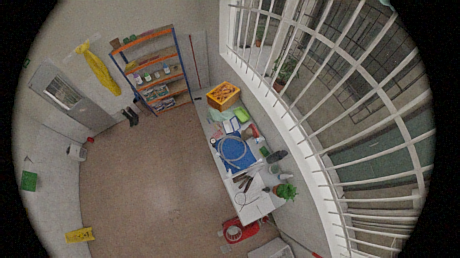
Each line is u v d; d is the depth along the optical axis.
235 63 1.118
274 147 0.878
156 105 1.844
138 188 1.453
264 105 0.851
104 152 1.658
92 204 1.135
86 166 1.455
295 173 0.690
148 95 1.569
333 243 0.363
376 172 0.759
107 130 1.893
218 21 0.850
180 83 1.871
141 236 1.095
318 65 1.405
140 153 1.720
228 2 0.656
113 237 0.957
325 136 1.806
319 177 0.603
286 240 1.050
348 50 0.809
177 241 1.147
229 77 1.242
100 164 1.535
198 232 1.243
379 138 0.707
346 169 1.370
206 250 1.115
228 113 1.063
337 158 1.573
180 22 1.021
